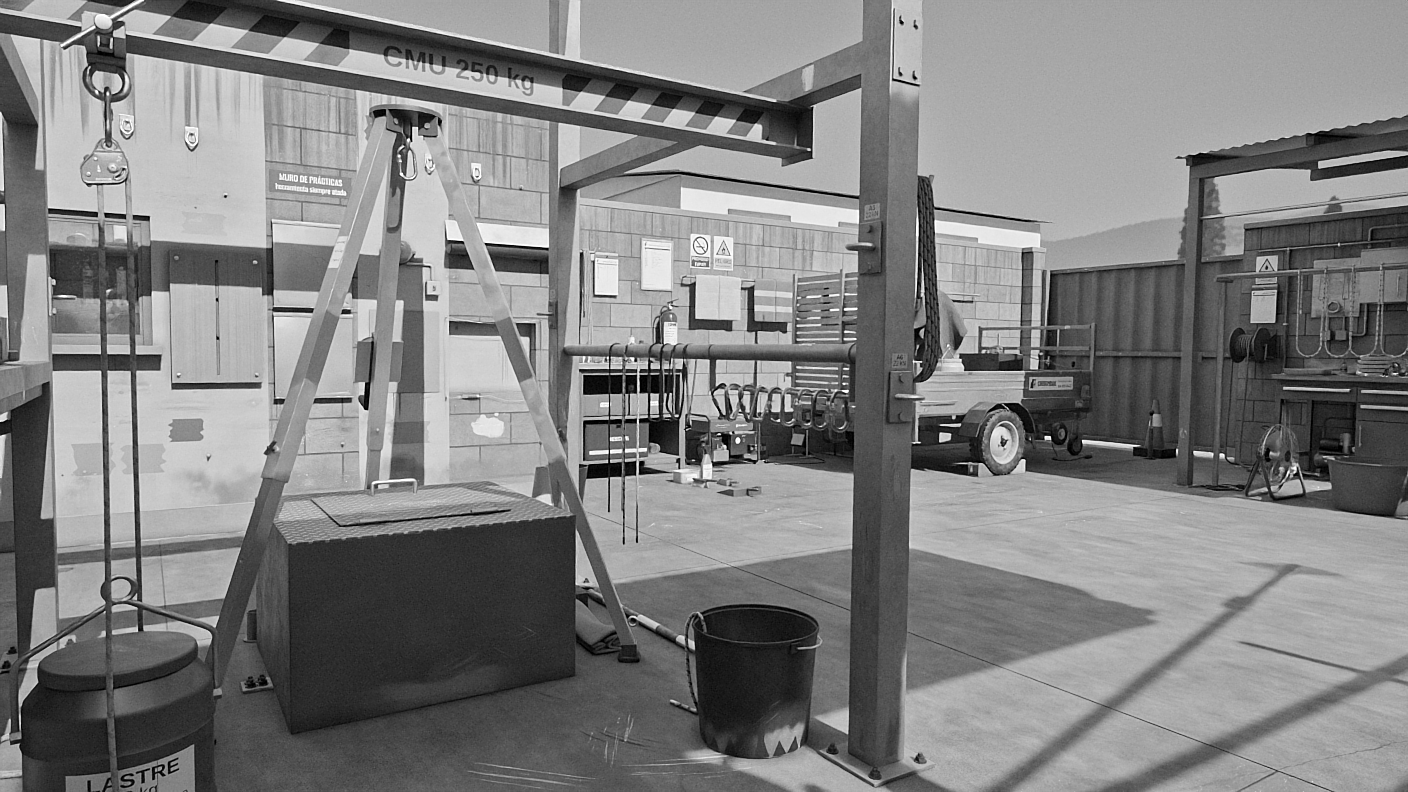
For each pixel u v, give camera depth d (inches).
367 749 85.83
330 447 195.09
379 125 103.32
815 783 80.03
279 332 187.17
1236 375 336.17
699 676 87.62
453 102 76.62
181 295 176.80
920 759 83.39
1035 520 208.33
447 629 96.99
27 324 105.75
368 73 69.35
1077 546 180.49
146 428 176.19
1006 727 92.50
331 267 98.52
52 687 59.76
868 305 81.60
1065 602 139.51
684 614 130.94
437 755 84.72
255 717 92.94
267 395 187.75
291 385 94.90
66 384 168.80
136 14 62.83
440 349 207.18
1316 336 303.93
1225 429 340.78
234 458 184.95
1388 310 286.24
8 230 104.35
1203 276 346.76
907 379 81.31
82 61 167.64
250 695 98.78
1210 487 261.32
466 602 98.01
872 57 80.56
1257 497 246.14
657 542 179.81
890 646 82.28
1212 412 343.97
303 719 89.40
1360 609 137.41
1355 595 145.50
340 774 80.74
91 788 59.02
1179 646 118.94
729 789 78.76
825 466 302.93
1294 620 131.28
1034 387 301.85
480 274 107.48
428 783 79.25
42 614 107.95
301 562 88.56
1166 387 360.13
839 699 99.48
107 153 61.95
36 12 59.78
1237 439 326.52
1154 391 364.31
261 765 82.31
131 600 64.46
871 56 80.67
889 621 82.04
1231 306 338.07
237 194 182.83
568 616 104.85
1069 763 84.50
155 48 63.52
